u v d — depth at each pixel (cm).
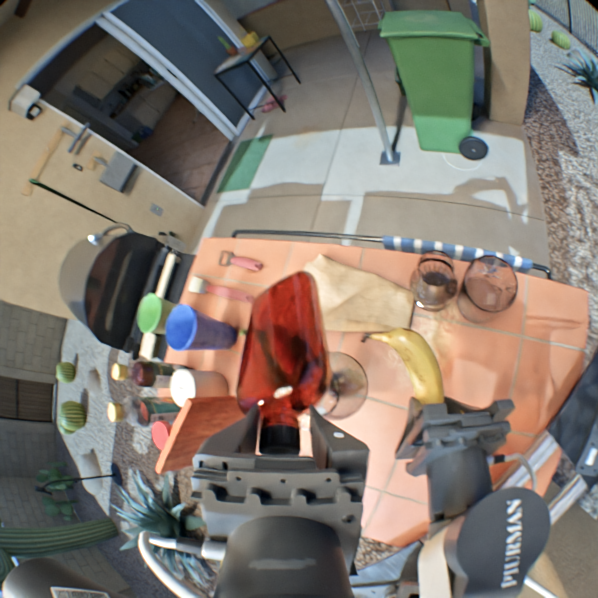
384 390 39.0
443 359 36.0
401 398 37.5
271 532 8.0
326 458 12.4
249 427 14.8
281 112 212.8
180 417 30.1
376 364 40.6
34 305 107.0
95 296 68.9
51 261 113.8
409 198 136.7
